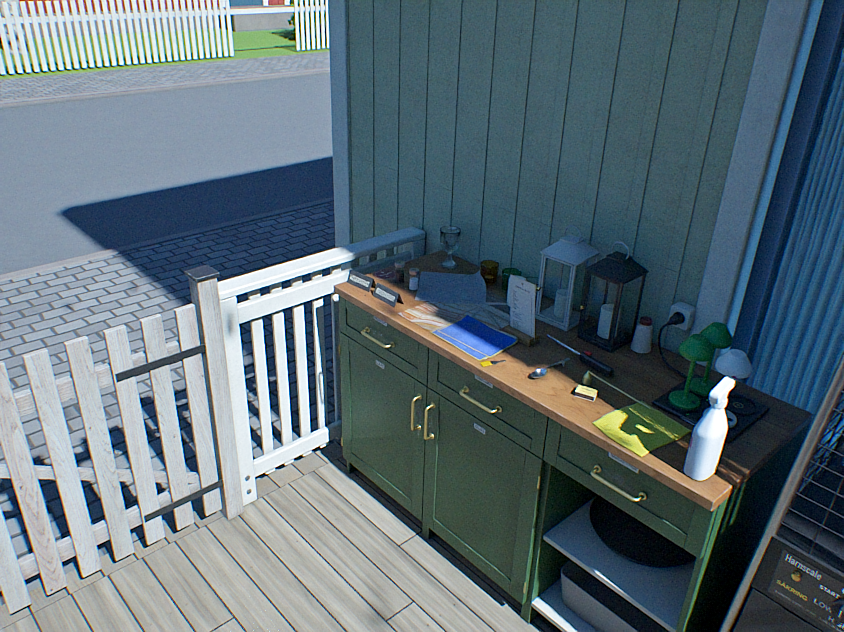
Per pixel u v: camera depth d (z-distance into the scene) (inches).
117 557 99.22
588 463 77.30
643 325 87.73
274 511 112.59
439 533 103.68
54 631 92.46
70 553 94.85
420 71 108.37
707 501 66.05
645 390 81.59
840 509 68.64
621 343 89.94
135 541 106.39
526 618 95.33
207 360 97.20
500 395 84.56
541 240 100.37
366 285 102.26
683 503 69.16
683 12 76.41
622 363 86.69
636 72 82.43
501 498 90.56
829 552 63.71
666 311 88.65
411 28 107.37
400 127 115.87
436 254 114.89
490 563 96.61
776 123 72.61
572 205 94.80
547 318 94.88
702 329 85.26
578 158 91.89
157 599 97.25
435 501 102.24
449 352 88.11
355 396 110.36
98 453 91.24
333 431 121.93
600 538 87.09
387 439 107.05
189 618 94.71
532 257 102.84
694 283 84.87
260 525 109.85
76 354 84.44
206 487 105.12
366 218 130.27
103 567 101.93
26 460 85.14
